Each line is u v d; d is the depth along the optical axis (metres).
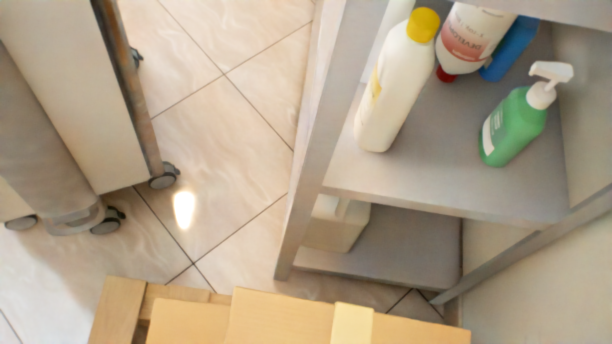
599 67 0.839
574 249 0.827
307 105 1.354
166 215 1.331
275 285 1.294
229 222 1.345
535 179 0.830
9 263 1.233
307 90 1.373
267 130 1.470
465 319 1.205
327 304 0.627
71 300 1.217
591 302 0.765
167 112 1.452
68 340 1.181
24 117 0.731
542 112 0.731
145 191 1.350
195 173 1.388
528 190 0.820
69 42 0.661
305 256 1.188
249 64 1.553
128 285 1.132
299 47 1.603
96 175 0.974
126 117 0.849
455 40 0.772
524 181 0.826
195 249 1.305
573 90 0.904
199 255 1.300
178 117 1.450
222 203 1.363
